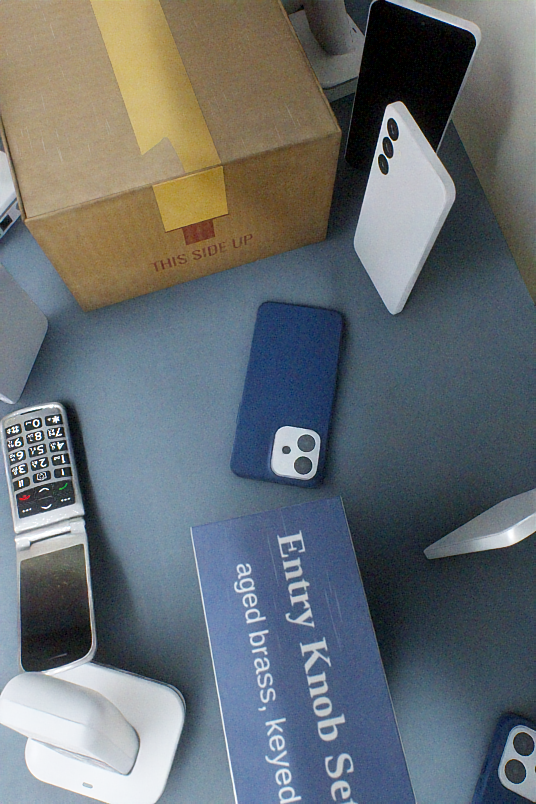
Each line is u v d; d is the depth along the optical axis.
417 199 0.378
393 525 0.446
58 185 0.385
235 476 0.458
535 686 0.412
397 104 0.362
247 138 0.397
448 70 0.412
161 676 0.414
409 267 0.428
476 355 0.488
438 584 0.433
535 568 0.436
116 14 0.430
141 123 0.400
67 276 0.444
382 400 0.476
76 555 0.422
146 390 0.479
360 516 0.448
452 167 0.545
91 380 0.482
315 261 0.515
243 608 0.272
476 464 0.460
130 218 0.406
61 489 0.444
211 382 0.481
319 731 0.257
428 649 0.419
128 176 0.387
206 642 0.421
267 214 0.455
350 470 0.459
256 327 0.485
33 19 0.429
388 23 0.402
